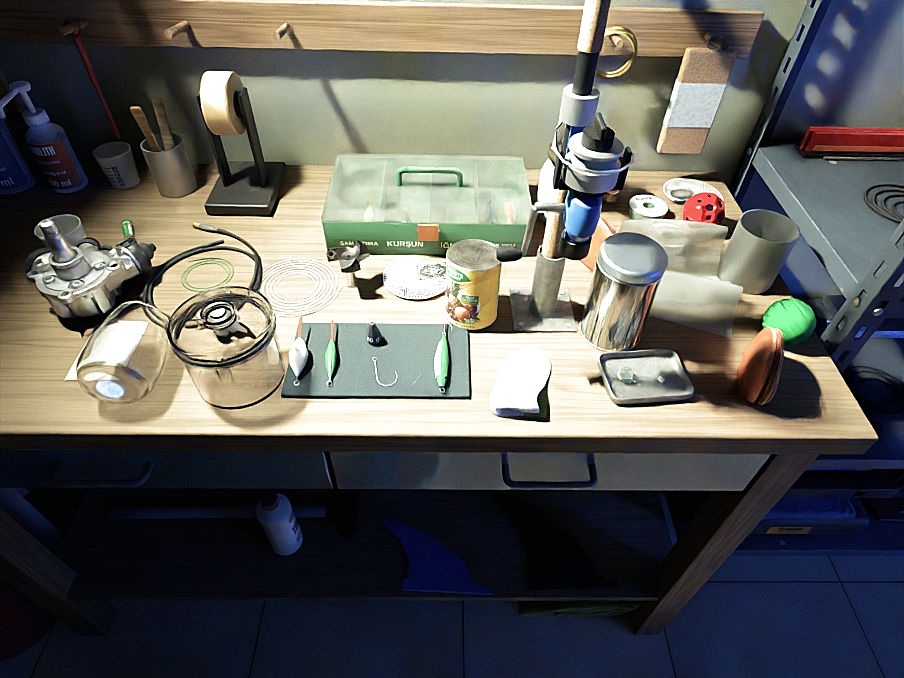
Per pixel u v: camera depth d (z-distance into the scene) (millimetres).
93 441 702
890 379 1206
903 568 1493
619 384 757
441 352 764
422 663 1316
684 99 971
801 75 1008
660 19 920
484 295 778
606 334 779
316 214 1007
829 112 1057
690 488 848
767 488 860
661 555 1277
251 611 1384
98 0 894
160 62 984
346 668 1305
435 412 722
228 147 1098
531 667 1315
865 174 1007
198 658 1312
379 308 849
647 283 712
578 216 587
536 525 1311
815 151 1039
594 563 1261
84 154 1106
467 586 1212
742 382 749
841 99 1040
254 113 1050
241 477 815
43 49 967
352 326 814
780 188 992
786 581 1463
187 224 979
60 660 1303
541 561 1254
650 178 1114
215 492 1357
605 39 941
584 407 733
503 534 1302
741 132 1084
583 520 1329
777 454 794
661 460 791
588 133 545
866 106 1049
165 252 926
